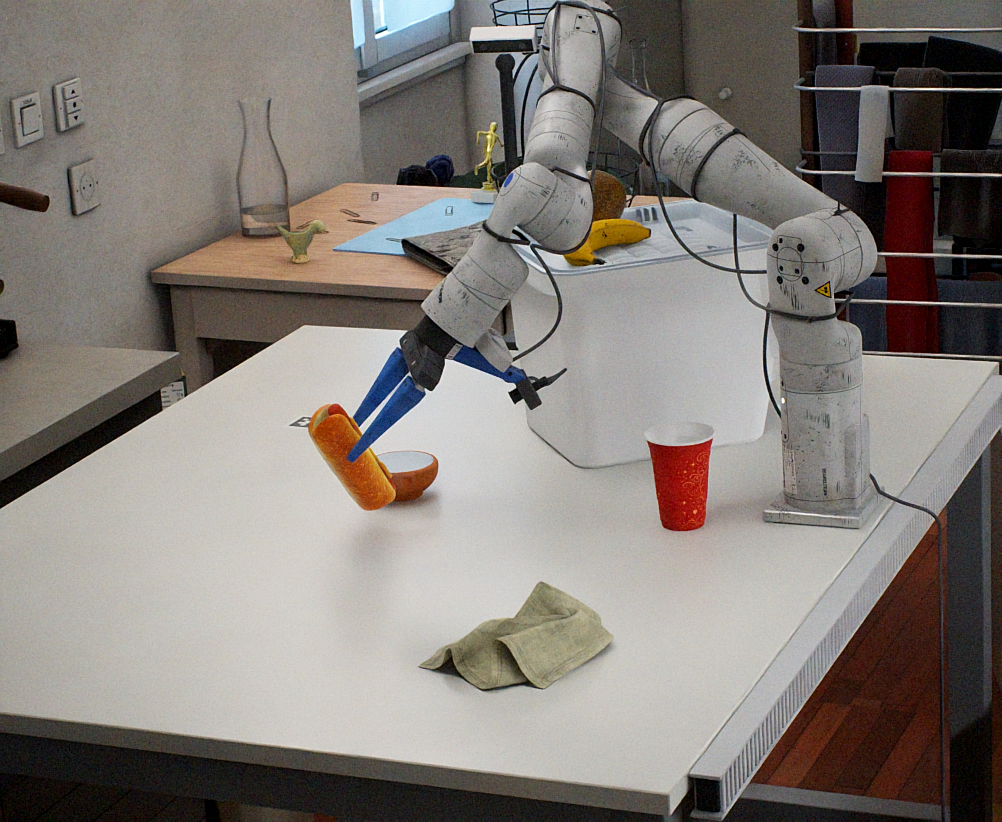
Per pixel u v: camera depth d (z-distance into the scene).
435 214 5.093
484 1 6.703
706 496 2.943
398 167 6.463
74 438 3.480
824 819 3.731
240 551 2.969
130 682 2.625
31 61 4.428
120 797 3.718
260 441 3.355
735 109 7.429
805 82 6.117
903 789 4.268
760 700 2.495
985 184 5.953
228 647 2.697
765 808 3.763
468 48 6.718
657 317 3.126
